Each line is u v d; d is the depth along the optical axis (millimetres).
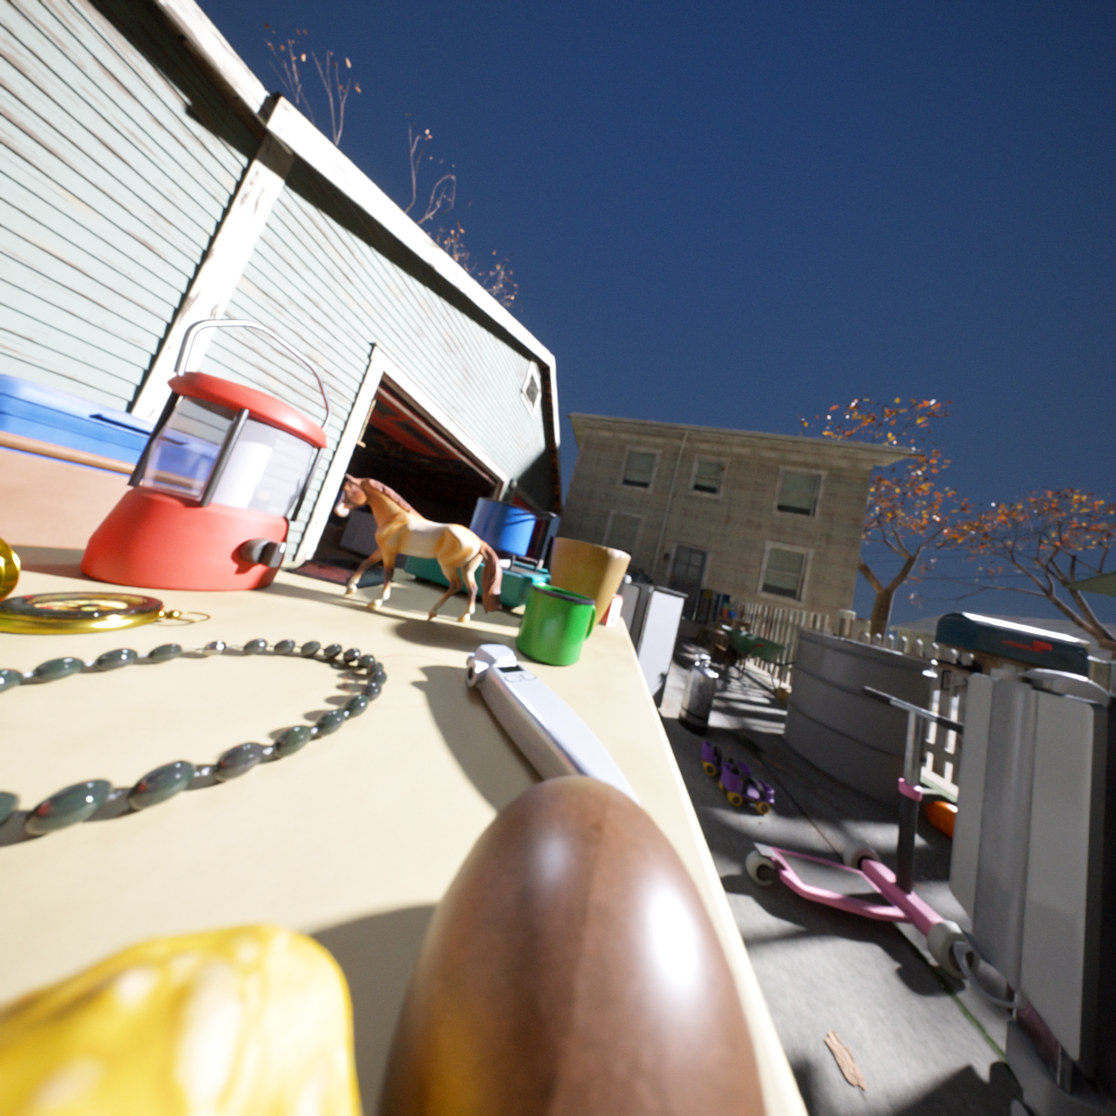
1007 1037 505
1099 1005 457
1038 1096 452
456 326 2818
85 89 958
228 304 1373
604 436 8289
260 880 69
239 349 1442
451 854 86
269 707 125
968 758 658
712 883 100
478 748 135
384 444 6136
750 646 3417
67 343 1029
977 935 541
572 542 413
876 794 1435
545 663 272
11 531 333
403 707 150
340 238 1735
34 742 86
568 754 119
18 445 337
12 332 940
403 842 86
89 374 1082
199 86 1160
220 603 215
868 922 770
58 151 940
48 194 942
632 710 222
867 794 1444
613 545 7777
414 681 179
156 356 1216
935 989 653
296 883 71
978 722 649
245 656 157
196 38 1037
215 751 99
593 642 416
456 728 145
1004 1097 510
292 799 90
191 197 1206
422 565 510
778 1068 62
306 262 1608
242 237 1349
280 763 101
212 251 1276
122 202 1063
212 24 1066
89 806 69
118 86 1010
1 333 926
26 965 50
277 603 244
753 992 74
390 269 2069
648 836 51
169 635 158
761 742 1738
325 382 1839
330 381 1868
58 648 127
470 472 5310
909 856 808
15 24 846
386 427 4218
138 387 1192
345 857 79
